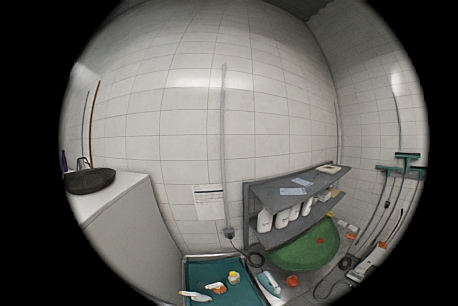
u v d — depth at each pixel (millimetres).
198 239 542
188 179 550
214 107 600
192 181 558
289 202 411
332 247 369
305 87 859
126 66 339
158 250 226
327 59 1089
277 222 521
